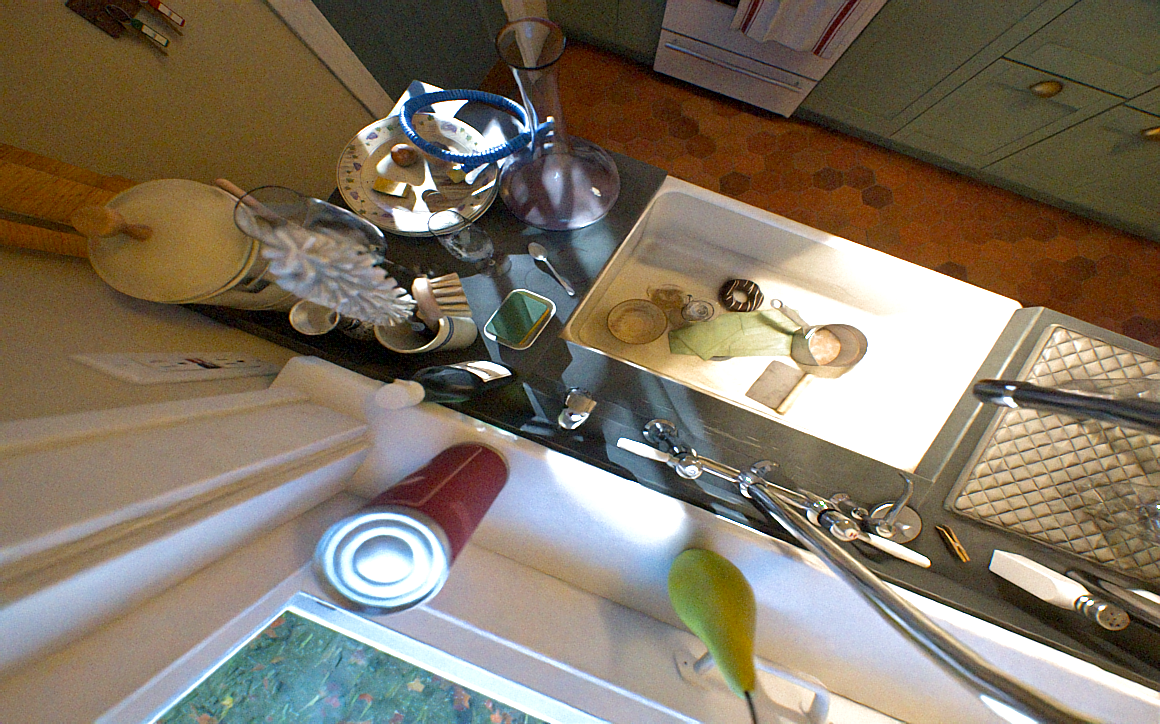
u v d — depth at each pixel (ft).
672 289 2.408
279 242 0.420
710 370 2.373
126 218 0.895
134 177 2.071
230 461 0.559
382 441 0.871
